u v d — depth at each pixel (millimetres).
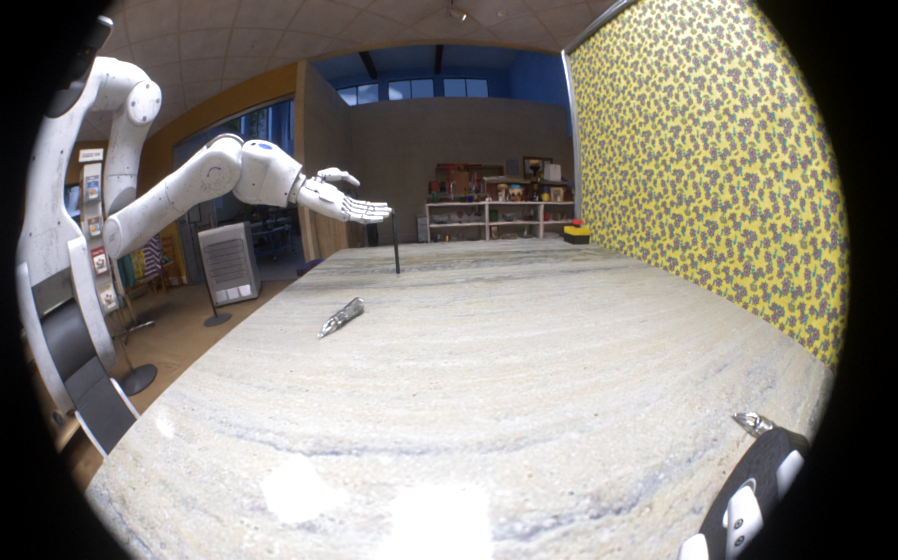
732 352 151
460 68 7131
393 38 2213
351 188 3836
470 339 292
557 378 208
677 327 240
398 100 4399
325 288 487
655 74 336
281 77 2324
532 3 1446
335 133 3675
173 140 2361
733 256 249
